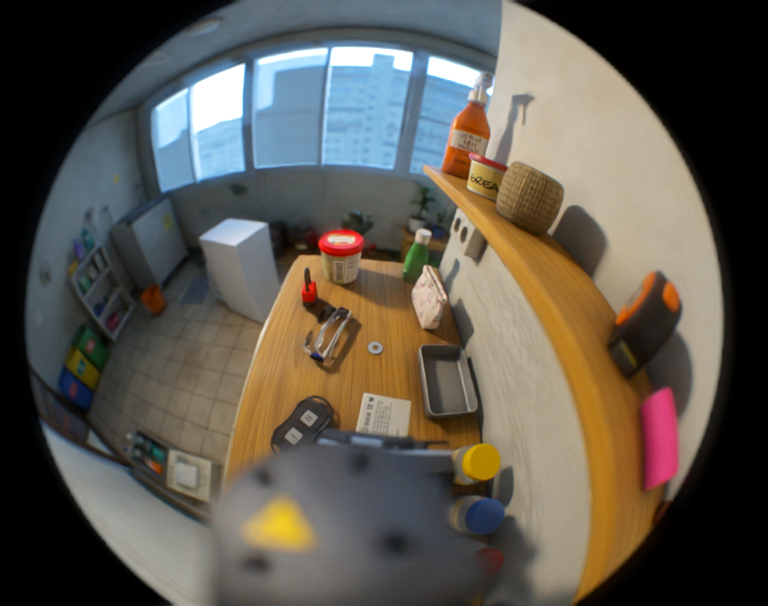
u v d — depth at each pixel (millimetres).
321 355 391
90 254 572
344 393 374
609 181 94
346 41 567
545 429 196
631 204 75
